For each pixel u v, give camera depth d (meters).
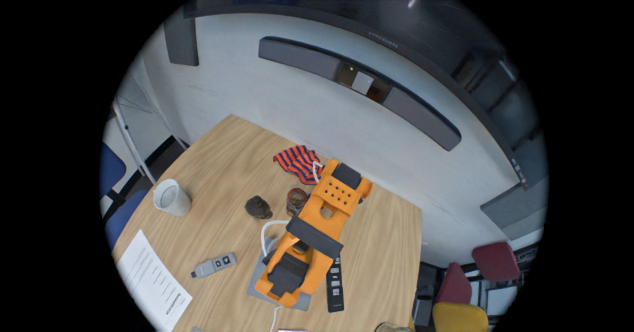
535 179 0.154
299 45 0.237
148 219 0.247
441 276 1.099
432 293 1.050
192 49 0.305
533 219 0.258
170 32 0.228
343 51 0.272
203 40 0.293
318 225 0.155
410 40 0.153
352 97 0.360
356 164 0.545
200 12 0.154
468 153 0.319
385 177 0.538
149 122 0.712
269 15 0.226
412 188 0.523
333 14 0.158
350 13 0.150
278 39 0.235
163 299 0.165
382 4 0.122
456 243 0.698
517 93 0.099
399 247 0.456
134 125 0.566
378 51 0.246
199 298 0.216
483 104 0.161
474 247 0.657
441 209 0.540
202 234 0.304
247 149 0.489
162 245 0.237
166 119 0.878
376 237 0.454
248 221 0.368
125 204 0.357
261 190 0.428
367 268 0.390
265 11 0.167
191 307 0.193
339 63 0.244
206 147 0.439
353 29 0.172
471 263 0.850
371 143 0.451
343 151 0.521
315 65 0.257
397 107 0.267
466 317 0.260
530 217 0.267
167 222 0.274
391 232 0.480
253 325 0.228
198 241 0.290
